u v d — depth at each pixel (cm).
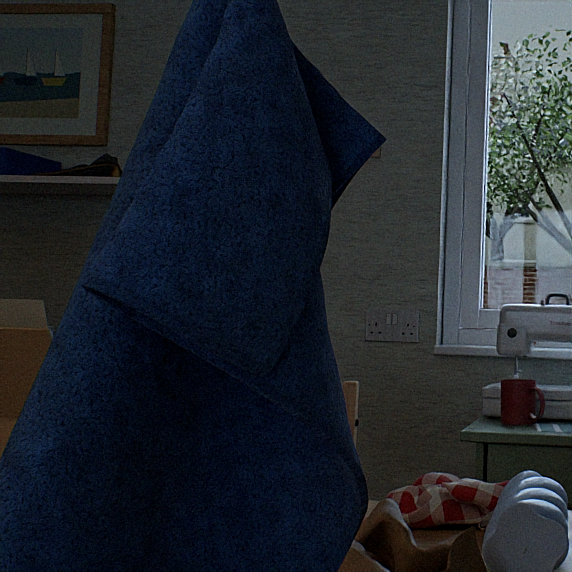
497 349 241.7
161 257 39.6
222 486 45.5
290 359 42.6
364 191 269.5
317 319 44.6
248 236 41.4
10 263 278.8
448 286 272.7
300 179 43.4
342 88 272.4
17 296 277.8
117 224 41.9
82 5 279.9
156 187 40.4
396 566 81.4
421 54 270.8
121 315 40.9
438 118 268.9
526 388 226.5
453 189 274.6
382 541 84.0
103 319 40.6
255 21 43.6
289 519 47.0
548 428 220.4
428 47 270.7
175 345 43.0
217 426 45.3
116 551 40.2
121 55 280.0
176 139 41.2
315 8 275.0
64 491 38.4
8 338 91.8
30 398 39.5
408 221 267.6
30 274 277.9
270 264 41.8
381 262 267.5
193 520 44.3
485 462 218.1
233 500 45.8
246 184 41.6
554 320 240.4
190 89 44.2
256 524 46.4
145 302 39.0
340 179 48.6
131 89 278.9
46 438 38.6
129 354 40.9
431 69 270.1
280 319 41.9
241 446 46.1
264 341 41.4
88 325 40.3
